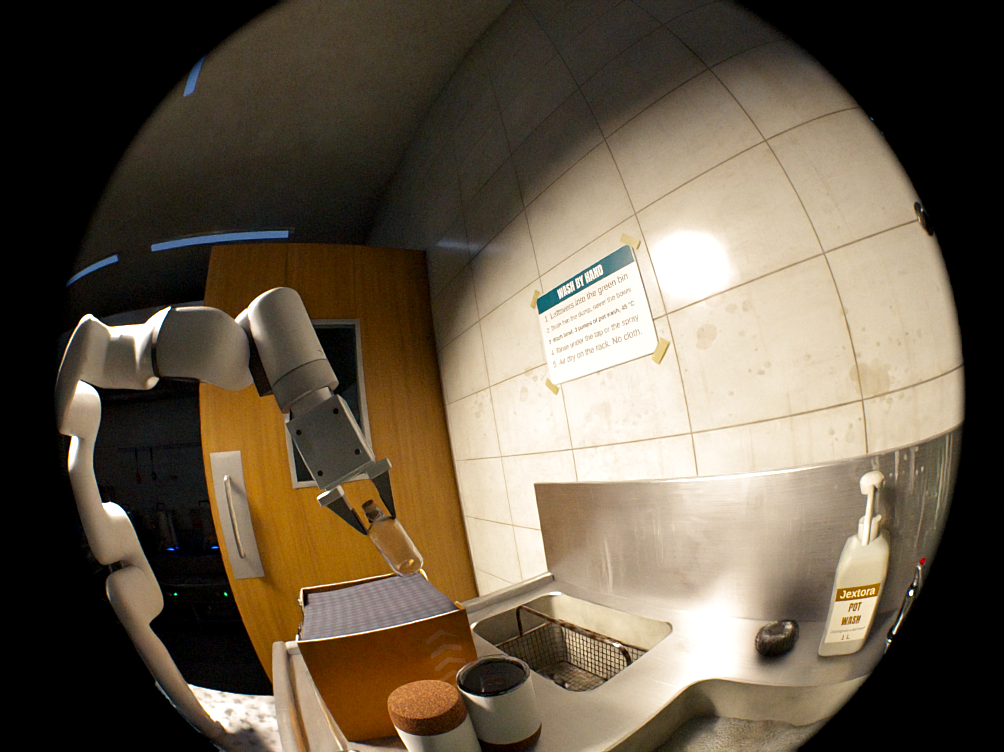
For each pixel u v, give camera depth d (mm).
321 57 856
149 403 2254
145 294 1884
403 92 1238
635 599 640
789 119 306
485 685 309
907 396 247
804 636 306
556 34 664
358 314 1246
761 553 429
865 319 301
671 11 366
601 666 642
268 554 920
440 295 1331
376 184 1886
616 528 683
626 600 653
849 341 328
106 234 922
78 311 1221
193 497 2399
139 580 270
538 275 862
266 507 954
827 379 364
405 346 1330
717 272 496
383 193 1990
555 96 725
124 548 274
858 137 199
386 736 302
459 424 1270
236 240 1910
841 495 326
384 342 1286
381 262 1328
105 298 1495
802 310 387
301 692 378
